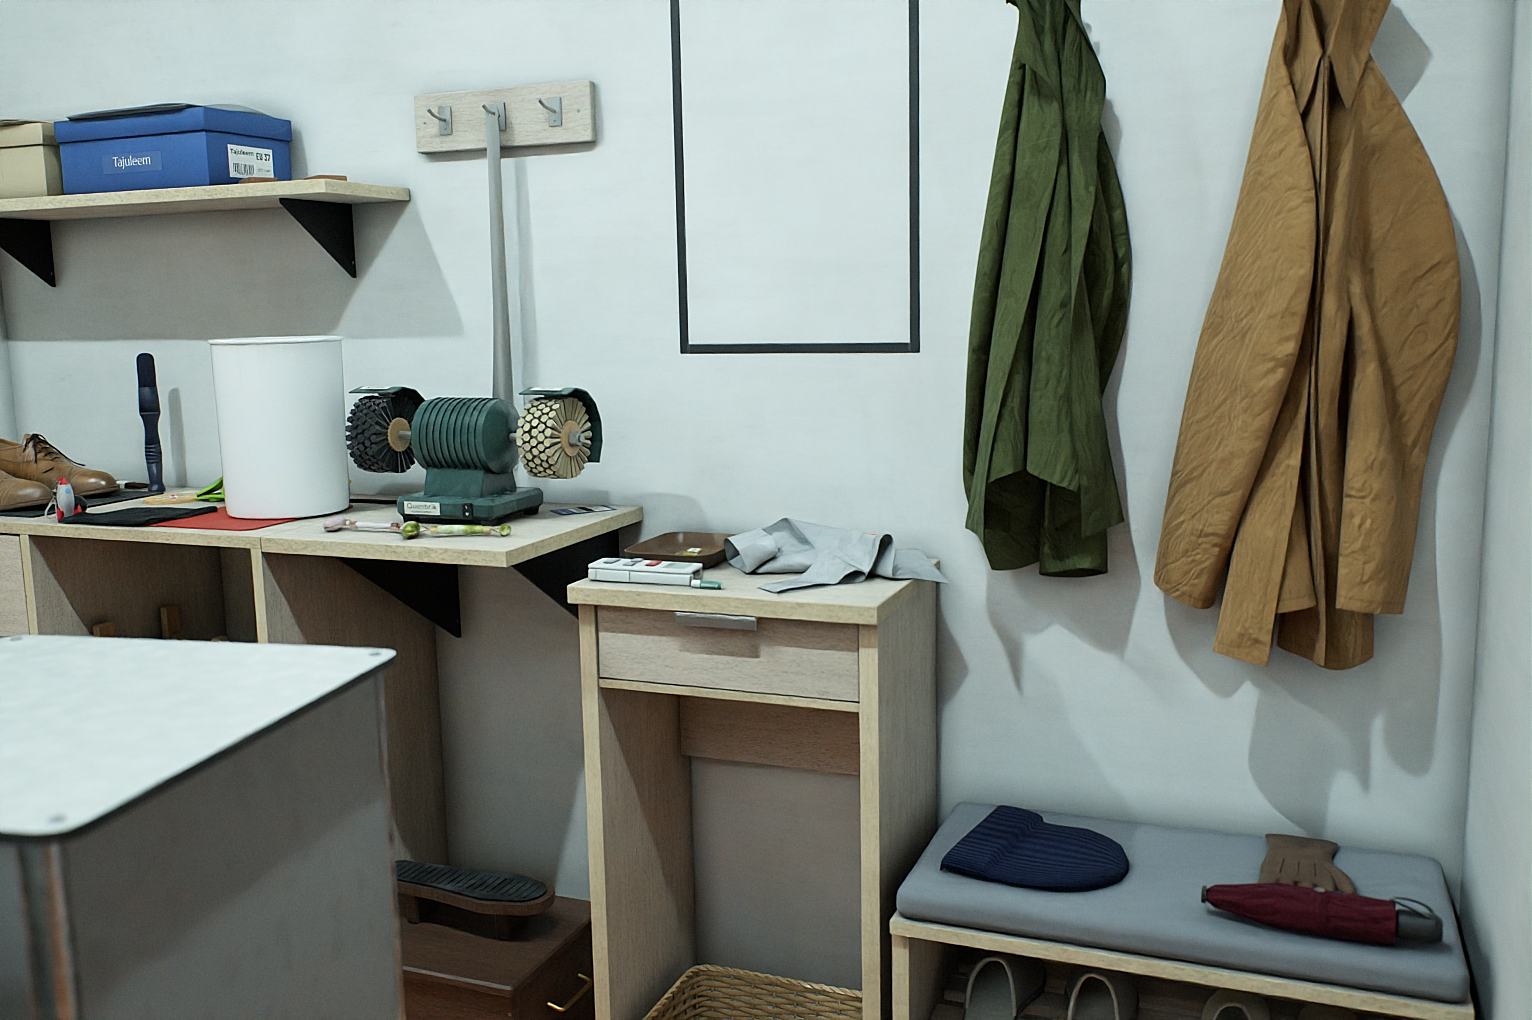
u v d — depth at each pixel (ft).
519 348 7.084
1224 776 6.059
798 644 5.676
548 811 7.451
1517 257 4.908
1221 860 5.745
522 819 7.524
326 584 6.677
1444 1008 4.794
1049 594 6.232
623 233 6.763
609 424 6.953
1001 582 6.308
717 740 6.842
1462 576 5.579
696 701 6.854
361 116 7.234
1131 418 5.979
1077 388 5.584
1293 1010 5.952
